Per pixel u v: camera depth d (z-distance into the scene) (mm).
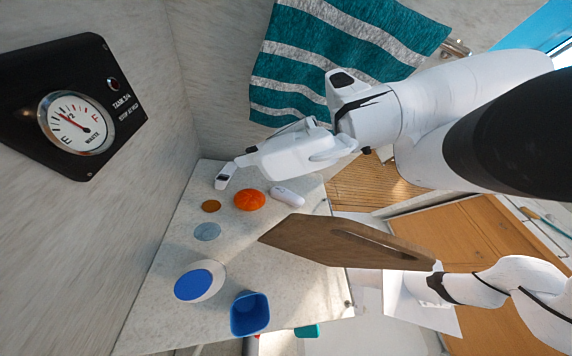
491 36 297
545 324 348
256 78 283
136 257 286
